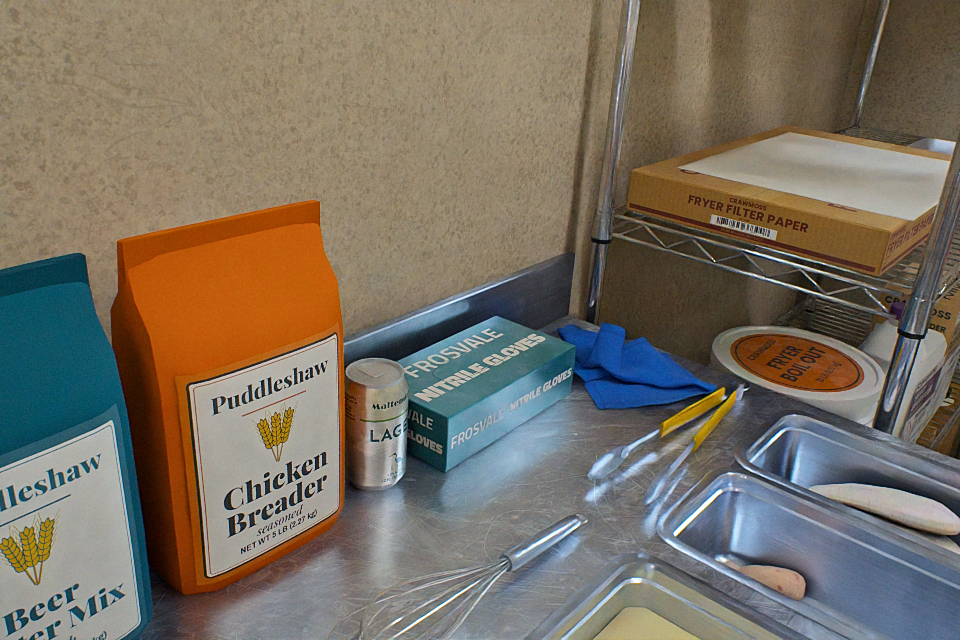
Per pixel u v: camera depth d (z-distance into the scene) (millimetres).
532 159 1143
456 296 1048
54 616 564
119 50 667
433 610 679
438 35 933
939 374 1443
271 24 766
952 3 1858
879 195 1154
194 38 713
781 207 1079
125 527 592
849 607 847
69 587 566
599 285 1259
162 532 669
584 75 1175
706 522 882
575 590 724
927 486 944
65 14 628
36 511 530
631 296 1508
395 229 978
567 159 1209
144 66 687
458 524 796
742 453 936
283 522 718
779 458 1028
